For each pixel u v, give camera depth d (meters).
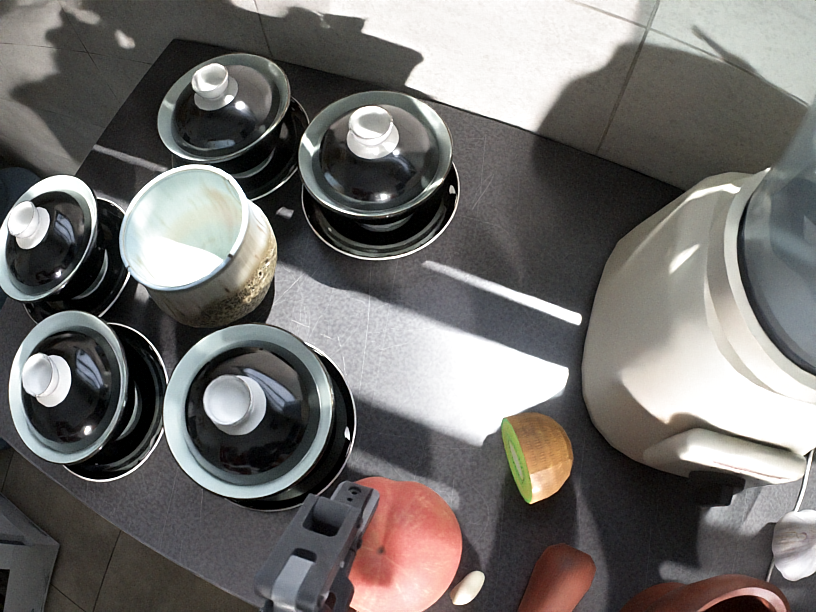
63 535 1.123
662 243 0.297
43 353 0.304
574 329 0.389
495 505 0.349
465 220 0.420
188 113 0.362
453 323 0.393
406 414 0.372
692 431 0.265
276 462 0.290
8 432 0.368
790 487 0.341
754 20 0.260
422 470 0.359
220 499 0.353
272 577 0.189
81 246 0.345
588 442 0.362
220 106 0.361
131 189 0.440
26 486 1.162
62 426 0.292
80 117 0.788
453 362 0.383
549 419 0.326
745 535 0.332
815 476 0.341
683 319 0.259
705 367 0.249
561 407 0.370
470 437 0.365
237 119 0.362
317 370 0.314
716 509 0.340
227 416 0.284
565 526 0.343
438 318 0.394
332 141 0.352
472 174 0.434
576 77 0.376
